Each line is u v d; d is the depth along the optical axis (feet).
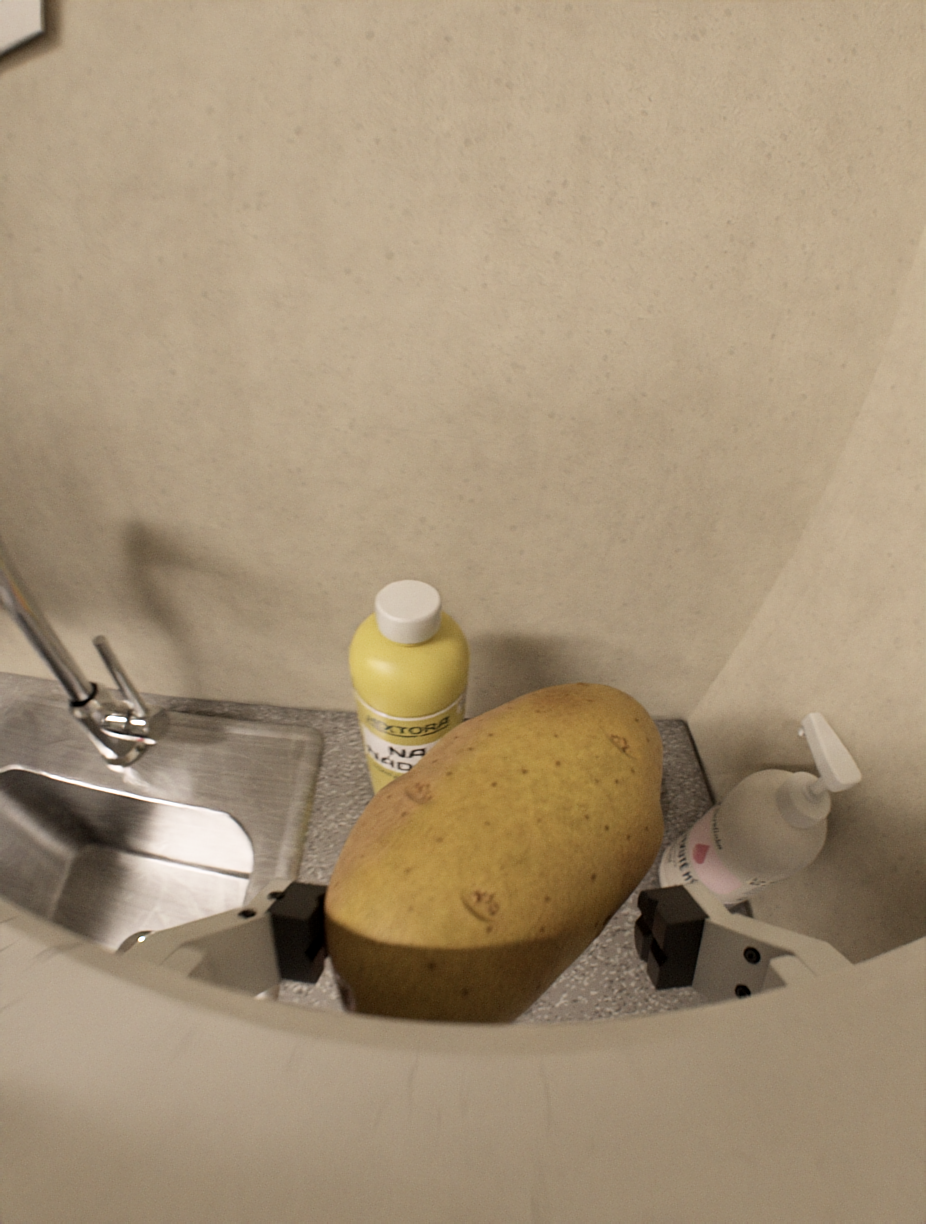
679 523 0.928
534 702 0.362
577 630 1.152
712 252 0.548
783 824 0.677
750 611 1.113
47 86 0.252
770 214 0.484
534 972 0.209
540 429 0.791
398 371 0.712
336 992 0.765
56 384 0.638
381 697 0.724
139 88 0.311
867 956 0.556
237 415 0.745
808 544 0.915
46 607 1.058
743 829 0.722
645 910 0.264
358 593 1.057
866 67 0.253
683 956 0.223
